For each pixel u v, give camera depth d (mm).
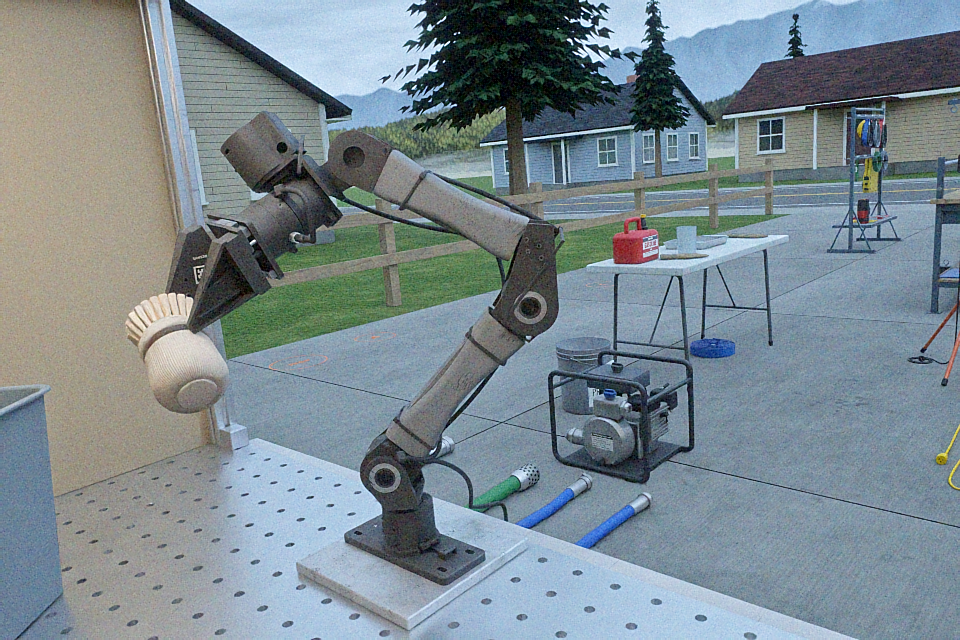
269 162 784
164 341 713
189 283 787
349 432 3921
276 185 777
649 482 3009
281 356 5852
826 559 2343
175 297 760
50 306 1176
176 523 1069
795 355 4674
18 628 815
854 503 2698
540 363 4992
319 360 5609
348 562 889
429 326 6550
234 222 742
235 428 1367
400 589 821
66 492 1217
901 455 3066
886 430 3344
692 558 2414
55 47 1153
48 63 1147
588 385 3307
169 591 885
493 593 824
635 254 4079
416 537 872
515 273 792
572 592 813
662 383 4321
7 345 1135
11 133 1117
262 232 766
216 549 981
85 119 1193
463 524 962
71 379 1209
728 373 4410
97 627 822
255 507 1101
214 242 721
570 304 7037
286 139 785
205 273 720
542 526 2714
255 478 1213
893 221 11863
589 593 809
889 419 3472
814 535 2493
